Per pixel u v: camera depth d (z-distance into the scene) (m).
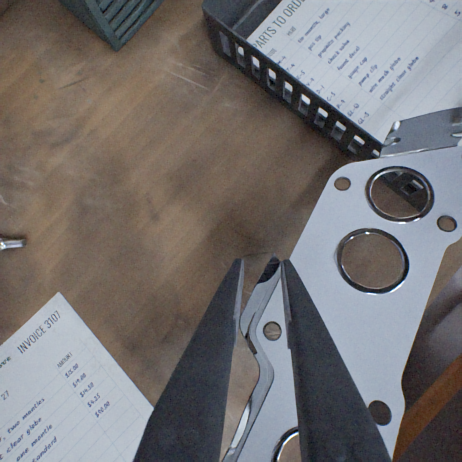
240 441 0.141
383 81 0.358
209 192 0.367
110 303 0.357
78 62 0.410
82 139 0.392
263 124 0.374
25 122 0.403
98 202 0.377
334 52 0.369
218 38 0.356
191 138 0.379
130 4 0.375
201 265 0.354
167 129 0.384
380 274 0.336
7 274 0.373
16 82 0.412
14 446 0.342
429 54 0.358
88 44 0.413
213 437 0.080
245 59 0.350
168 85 0.393
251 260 0.350
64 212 0.379
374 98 0.356
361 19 0.372
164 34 0.405
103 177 0.382
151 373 0.341
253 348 0.150
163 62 0.399
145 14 0.399
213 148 0.375
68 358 0.351
